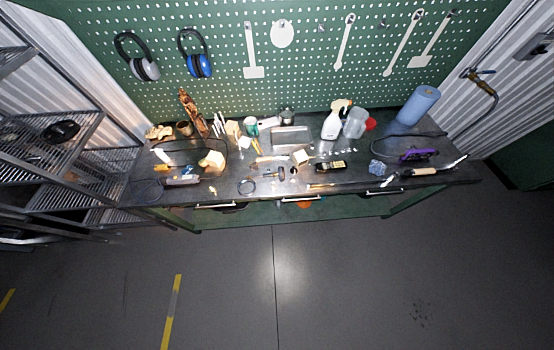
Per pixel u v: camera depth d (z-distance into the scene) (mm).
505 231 1575
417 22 777
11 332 1284
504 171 1804
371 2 706
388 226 1625
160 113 1091
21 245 1465
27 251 1547
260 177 925
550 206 1688
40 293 1410
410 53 890
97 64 870
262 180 914
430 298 1328
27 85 928
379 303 1320
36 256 1563
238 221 1511
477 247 1510
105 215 1528
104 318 1314
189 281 1429
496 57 993
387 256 1490
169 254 1543
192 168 961
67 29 746
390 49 866
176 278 1442
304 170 941
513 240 1533
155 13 686
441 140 1031
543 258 1452
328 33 788
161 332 1262
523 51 930
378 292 1357
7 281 1462
